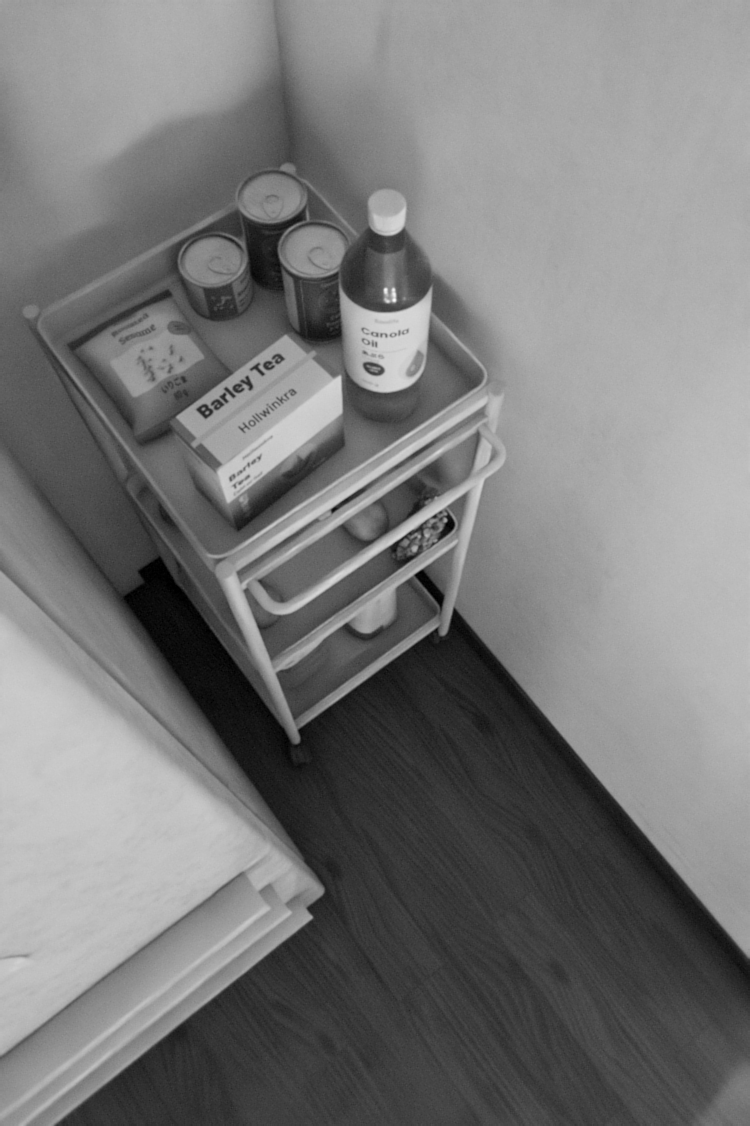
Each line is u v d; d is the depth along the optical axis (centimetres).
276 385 82.0
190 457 83.9
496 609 148.3
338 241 91.4
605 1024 146.6
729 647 93.0
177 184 104.1
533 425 100.3
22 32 79.7
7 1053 66.3
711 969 149.8
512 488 114.9
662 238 66.5
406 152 89.0
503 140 75.3
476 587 150.2
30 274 100.8
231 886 70.8
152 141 97.3
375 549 90.0
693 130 58.4
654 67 58.1
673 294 69.0
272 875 85.0
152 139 97.1
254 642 102.4
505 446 109.4
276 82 101.8
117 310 101.0
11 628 21.0
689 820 131.3
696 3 52.9
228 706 166.5
